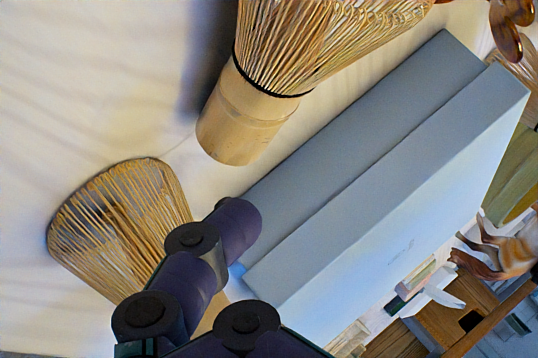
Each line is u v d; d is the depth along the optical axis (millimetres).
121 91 248
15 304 315
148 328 129
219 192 374
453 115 388
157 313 131
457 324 1785
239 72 246
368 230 375
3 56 196
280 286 373
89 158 266
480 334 1819
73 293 347
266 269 377
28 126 227
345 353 1264
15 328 333
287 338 114
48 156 247
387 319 1497
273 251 380
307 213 388
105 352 447
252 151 280
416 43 401
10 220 261
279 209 391
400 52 395
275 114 258
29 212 266
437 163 381
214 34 259
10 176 241
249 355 113
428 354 1673
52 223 280
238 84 251
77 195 275
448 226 561
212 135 277
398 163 384
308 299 403
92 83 233
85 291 355
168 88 266
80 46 215
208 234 150
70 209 285
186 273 141
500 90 388
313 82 238
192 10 240
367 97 404
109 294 281
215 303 273
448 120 387
